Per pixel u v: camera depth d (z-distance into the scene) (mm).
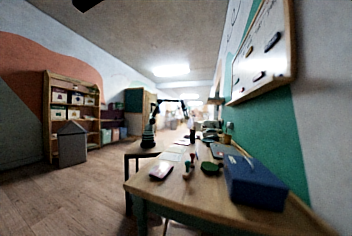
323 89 209
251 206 253
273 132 397
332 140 187
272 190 234
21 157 1240
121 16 1528
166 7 1394
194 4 1335
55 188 949
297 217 211
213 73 3714
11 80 1127
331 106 192
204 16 1519
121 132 2908
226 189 323
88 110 2193
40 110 1434
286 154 319
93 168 1433
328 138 196
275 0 350
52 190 916
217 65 2796
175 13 1490
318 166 212
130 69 3449
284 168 321
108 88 2685
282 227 192
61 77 1649
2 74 1063
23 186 903
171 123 5810
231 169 316
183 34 1932
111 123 2848
